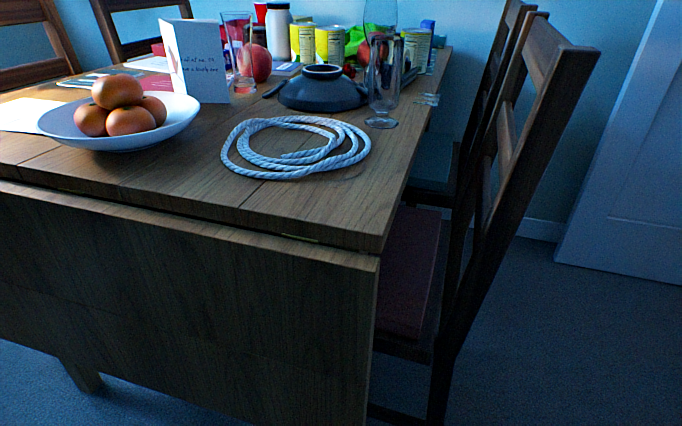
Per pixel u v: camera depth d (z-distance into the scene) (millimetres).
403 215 931
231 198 452
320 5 1437
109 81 528
